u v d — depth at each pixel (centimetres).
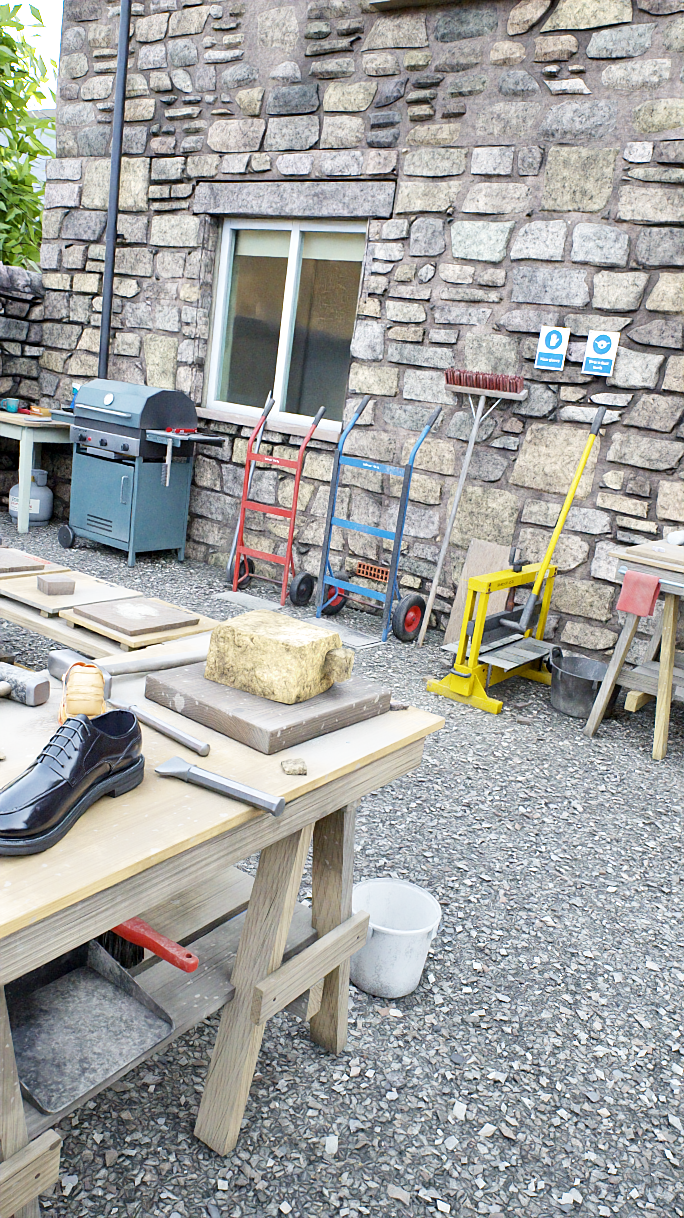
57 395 675.5
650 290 420.9
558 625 468.8
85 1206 144.2
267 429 555.6
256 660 153.6
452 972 214.3
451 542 496.3
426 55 467.7
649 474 431.4
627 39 409.5
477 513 484.2
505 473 474.0
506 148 449.1
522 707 405.2
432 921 208.3
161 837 114.0
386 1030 193.1
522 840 284.5
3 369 658.6
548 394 452.9
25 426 602.1
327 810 143.8
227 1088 155.9
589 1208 156.7
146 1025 144.0
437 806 298.5
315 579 557.6
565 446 451.6
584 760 356.2
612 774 346.5
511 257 454.7
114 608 294.7
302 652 150.5
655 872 276.1
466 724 377.3
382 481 517.3
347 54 497.2
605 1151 169.3
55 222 648.2
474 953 223.7
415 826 283.8
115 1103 164.8
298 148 523.1
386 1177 156.9
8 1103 109.9
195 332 584.1
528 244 448.7
